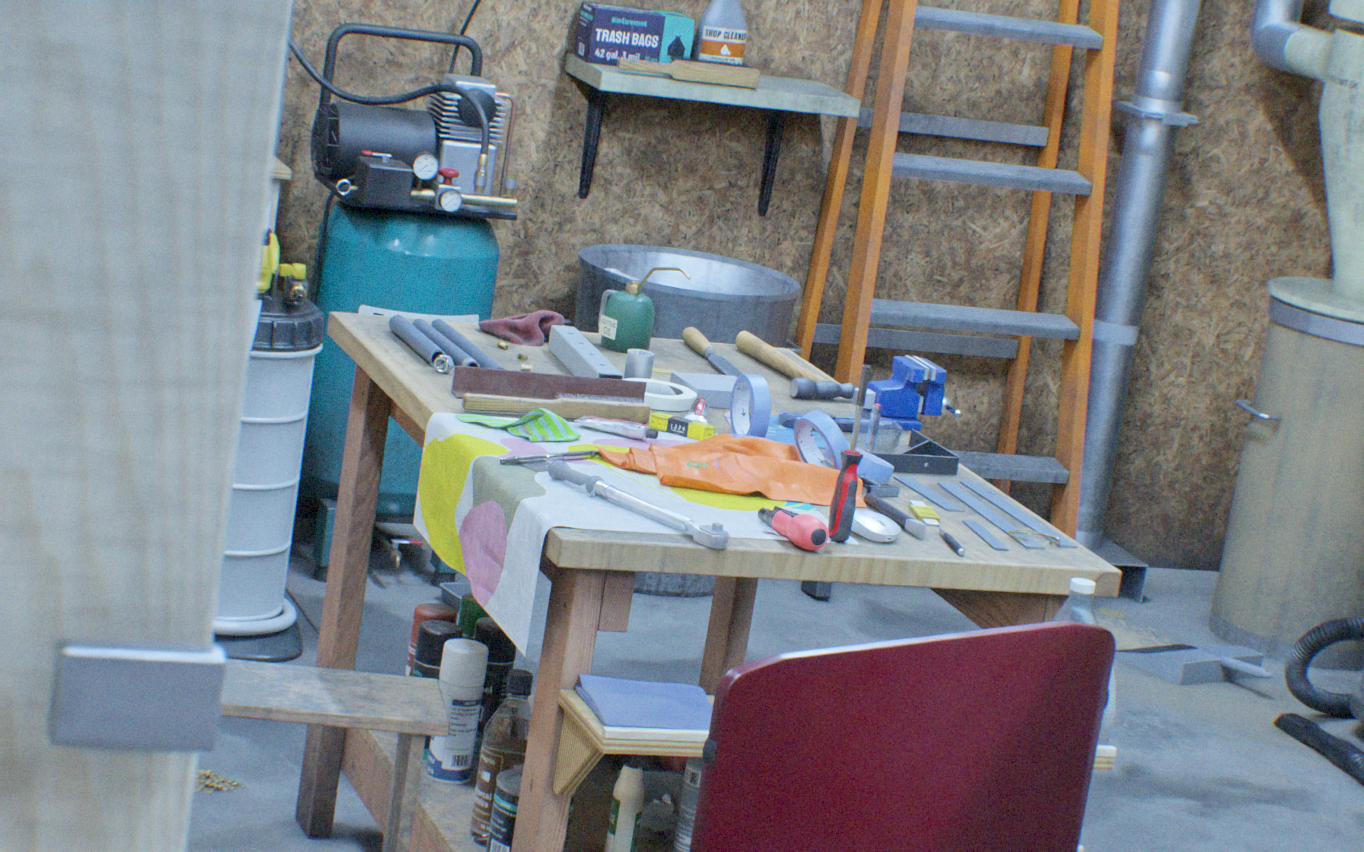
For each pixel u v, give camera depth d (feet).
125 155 3.162
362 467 16.576
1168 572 25.142
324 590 21.323
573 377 15.551
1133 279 23.812
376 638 20.490
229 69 3.170
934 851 9.189
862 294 22.678
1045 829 9.491
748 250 23.485
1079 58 23.931
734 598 17.420
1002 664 9.171
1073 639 9.348
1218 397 25.010
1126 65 24.065
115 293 3.192
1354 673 23.148
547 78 22.690
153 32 3.141
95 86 3.138
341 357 21.351
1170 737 21.001
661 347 17.138
